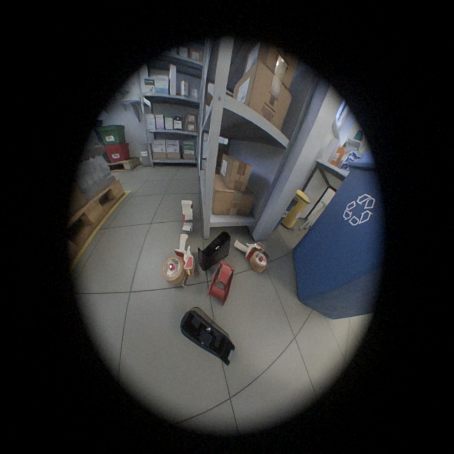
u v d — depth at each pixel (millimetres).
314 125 176
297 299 411
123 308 201
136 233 407
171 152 1199
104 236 311
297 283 473
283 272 515
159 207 596
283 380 177
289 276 505
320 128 182
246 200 494
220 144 681
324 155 522
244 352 239
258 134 385
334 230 303
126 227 404
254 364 215
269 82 147
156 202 625
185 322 206
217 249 404
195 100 794
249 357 230
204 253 429
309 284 370
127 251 330
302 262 496
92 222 288
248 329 294
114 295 206
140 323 202
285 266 552
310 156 265
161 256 385
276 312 353
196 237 519
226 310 326
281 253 624
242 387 166
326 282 272
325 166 540
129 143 933
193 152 1351
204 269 404
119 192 522
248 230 686
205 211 393
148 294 270
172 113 968
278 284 453
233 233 621
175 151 1221
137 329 187
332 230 316
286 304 385
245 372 197
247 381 179
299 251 570
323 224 393
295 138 251
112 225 371
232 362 214
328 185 900
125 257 309
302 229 1066
